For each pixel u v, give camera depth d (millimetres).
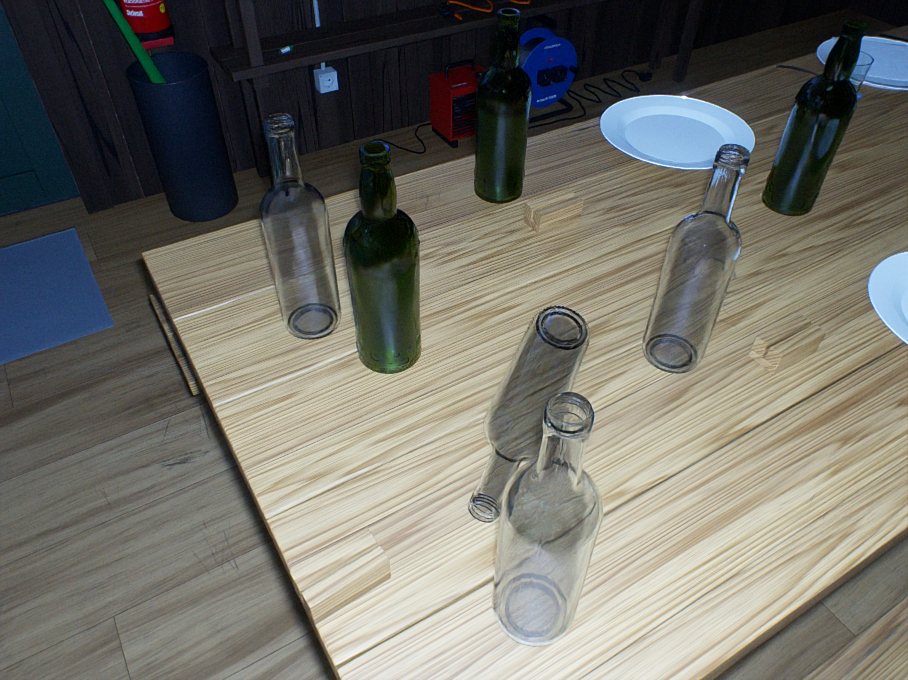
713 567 680
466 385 844
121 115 2283
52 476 1648
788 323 879
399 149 2754
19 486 1627
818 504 732
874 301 932
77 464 1673
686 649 623
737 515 721
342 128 2733
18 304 2067
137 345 1961
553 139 1276
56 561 1495
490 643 624
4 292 2104
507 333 910
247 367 860
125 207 2443
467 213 1104
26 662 1345
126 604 1430
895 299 950
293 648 1371
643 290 975
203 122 2183
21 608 1421
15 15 1963
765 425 806
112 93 2229
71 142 2238
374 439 784
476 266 1009
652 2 3168
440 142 2798
